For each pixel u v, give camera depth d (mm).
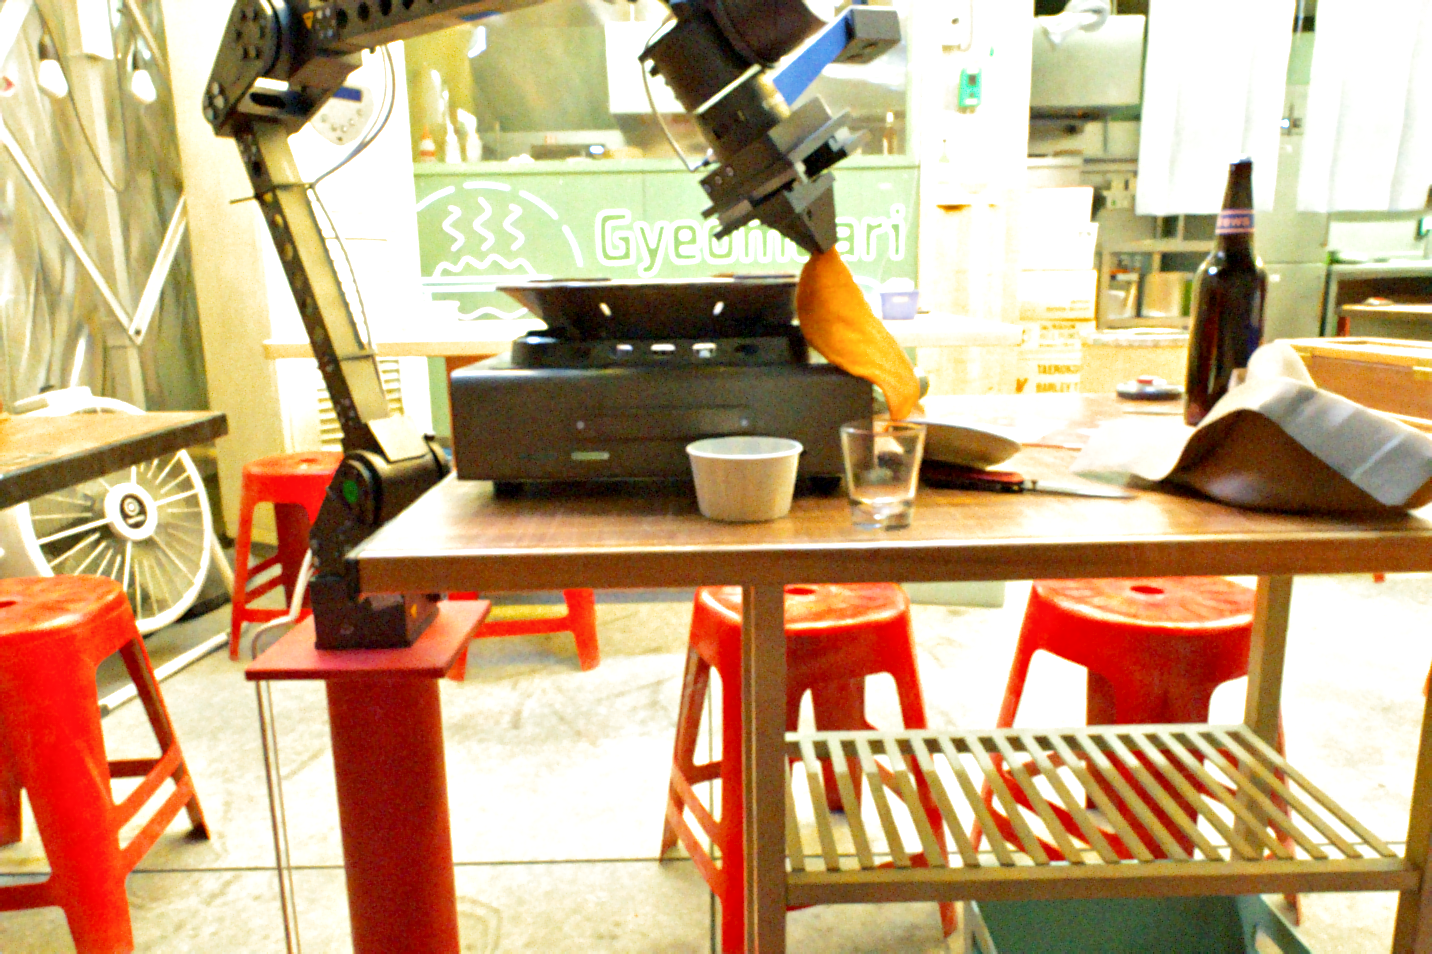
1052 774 958
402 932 940
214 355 3089
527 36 6561
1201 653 1179
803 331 653
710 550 541
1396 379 922
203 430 1108
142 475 2354
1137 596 1298
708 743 1885
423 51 5716
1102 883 798
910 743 1034
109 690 2176
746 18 578
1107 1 3786
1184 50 3889
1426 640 2328
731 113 613
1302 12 6509
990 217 3872
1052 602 1290
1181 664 1179
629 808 1655
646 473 661
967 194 3830
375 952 944
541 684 2167
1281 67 3887
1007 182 3859
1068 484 664
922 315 3145
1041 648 1304
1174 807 895
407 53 5402
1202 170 3968
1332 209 4023
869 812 1629
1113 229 6859
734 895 1231
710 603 1296
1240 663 1199
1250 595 1288
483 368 676
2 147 4796
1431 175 6614
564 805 1668
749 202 640
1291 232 6146
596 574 543
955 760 988
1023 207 3843
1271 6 3837
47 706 1255
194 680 2223
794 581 545
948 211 3879
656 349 744
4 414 1111
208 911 1403
